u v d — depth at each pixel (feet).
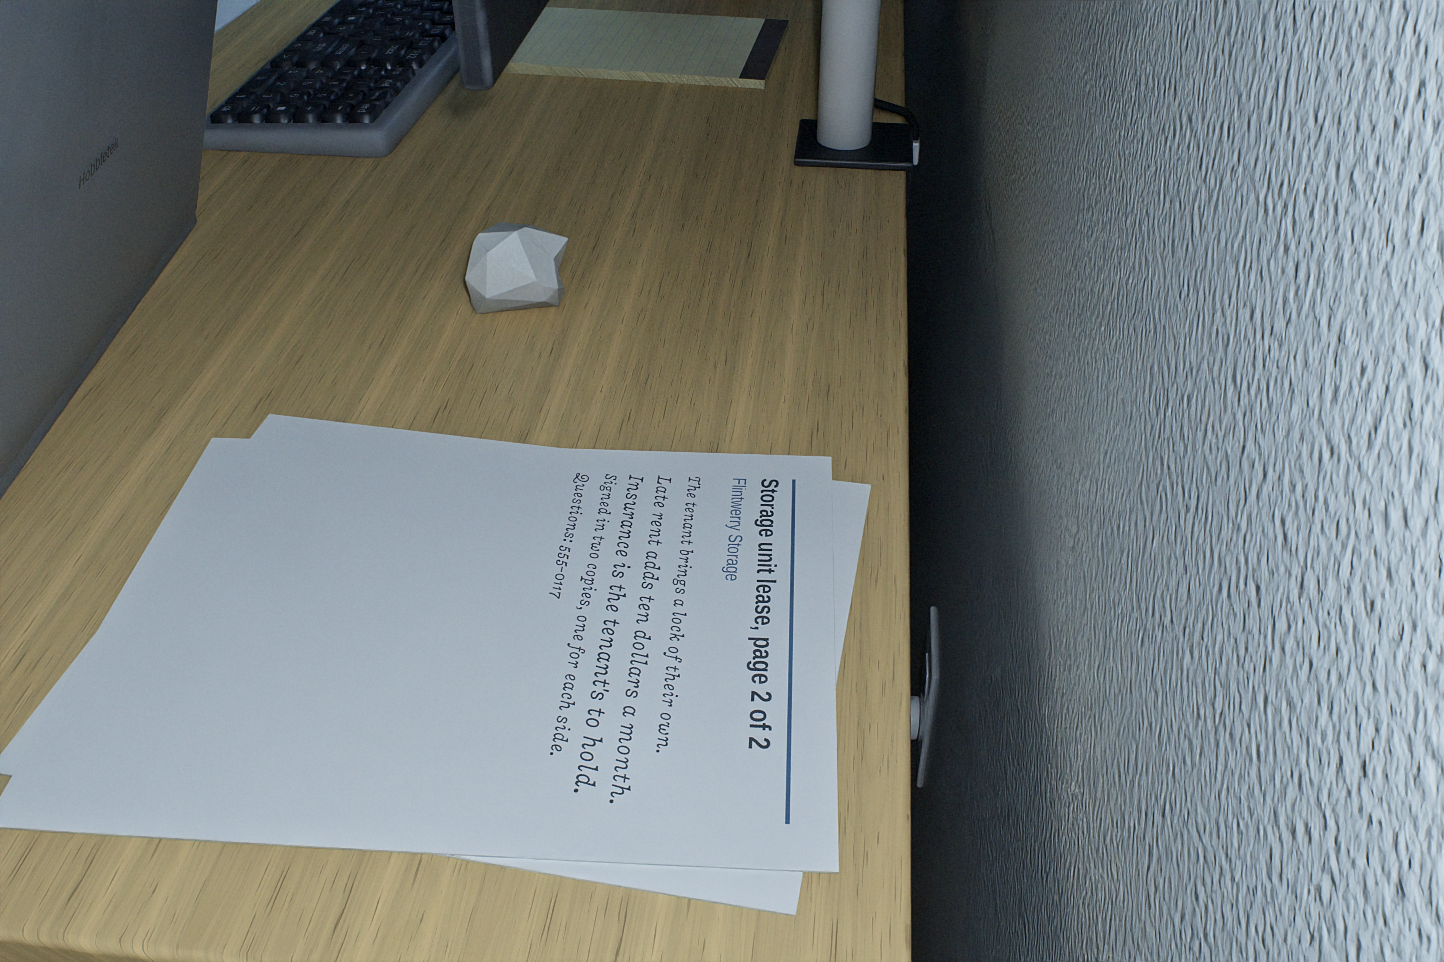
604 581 1.694
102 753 1.468
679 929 1.302
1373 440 0.620
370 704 1.528
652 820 1.398
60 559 1.740
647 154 2.740
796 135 2.815
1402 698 0.569
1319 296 0.704
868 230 2.470
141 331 2.197
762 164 2.700
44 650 1.606
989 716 1.970
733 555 1.733
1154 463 1.053
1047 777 1.442
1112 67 1.325
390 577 1.701
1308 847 0.666
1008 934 1.636
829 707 1.523
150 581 1.695
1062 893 1.309
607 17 3.352
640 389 2.053
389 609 1.654
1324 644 0.665
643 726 1.501
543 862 1.360
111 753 1.468
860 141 2.703
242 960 1.275
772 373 2.088
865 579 1.707
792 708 1.522
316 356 2.132
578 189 2.611
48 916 1.309
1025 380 1.822
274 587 1.686
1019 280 1.951
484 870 1.357
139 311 2.249
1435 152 0.569
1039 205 1.789
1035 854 1.483
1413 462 0.575
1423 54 0.586
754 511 1.805
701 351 2.139
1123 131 1.253
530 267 2.142
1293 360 0.740
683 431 1.965
